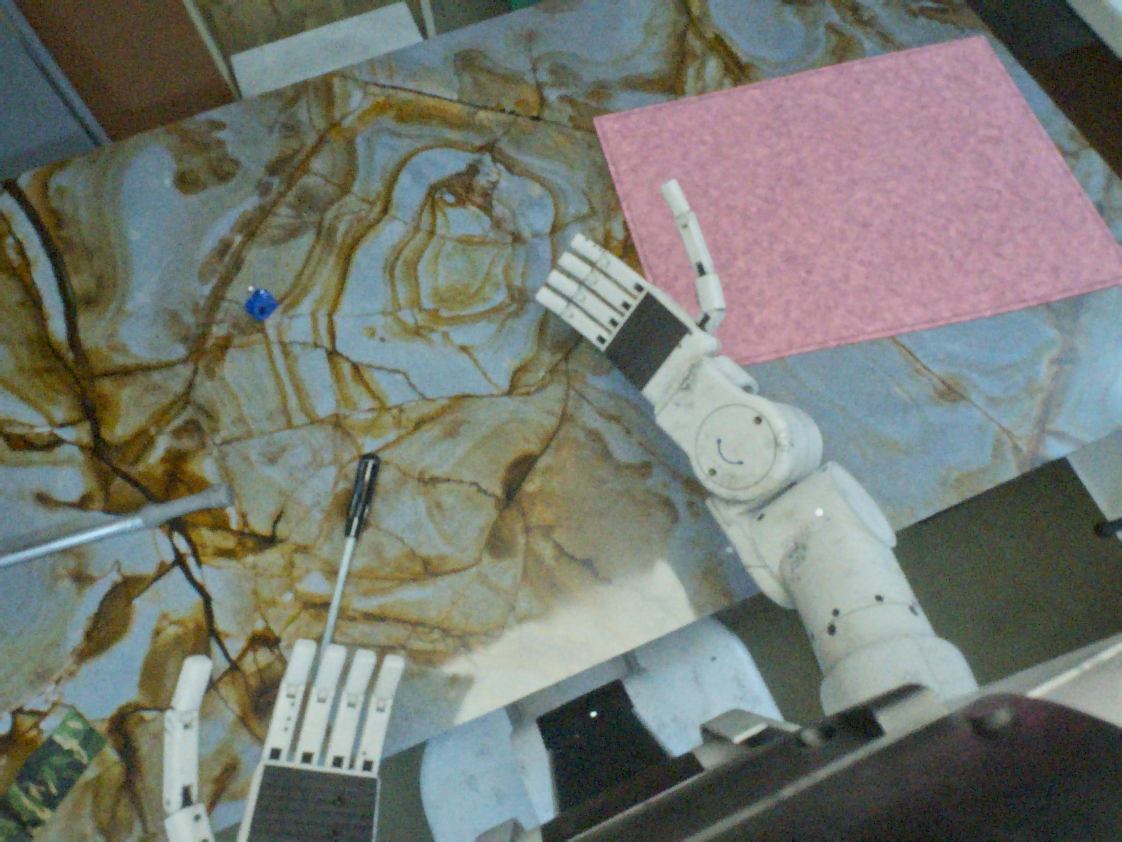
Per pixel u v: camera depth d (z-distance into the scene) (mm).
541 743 842
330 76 927
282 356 783
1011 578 1433
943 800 82
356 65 932
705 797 116
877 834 81
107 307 811
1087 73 1585
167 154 888
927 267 798
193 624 684
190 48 1292
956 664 428
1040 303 780
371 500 712
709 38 934
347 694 484
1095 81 1576
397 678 485
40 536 718
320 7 1418
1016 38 1944
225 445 748
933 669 422
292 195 860
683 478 723
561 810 553
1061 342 766
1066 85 1574
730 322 780
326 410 759
